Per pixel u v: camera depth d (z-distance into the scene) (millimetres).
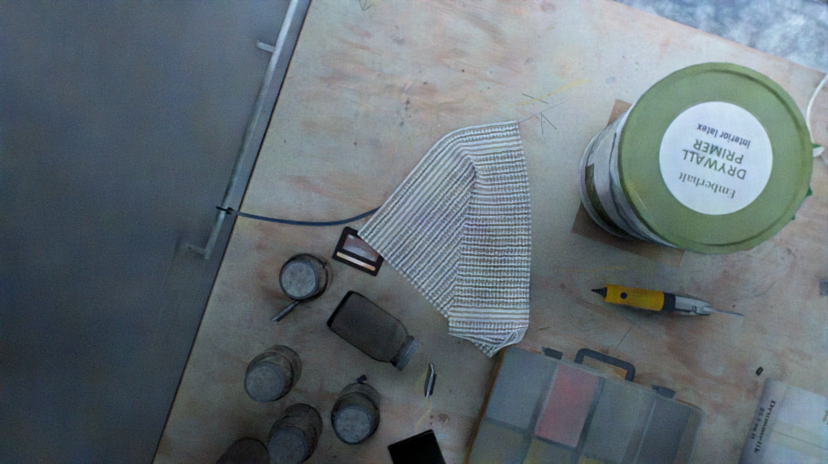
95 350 940
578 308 1445
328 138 1447
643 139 1085
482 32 1449
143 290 1047
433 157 1444
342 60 1448
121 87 762
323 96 1448
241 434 1443
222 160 1220
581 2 1449
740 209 1084
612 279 1445
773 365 1444
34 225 681
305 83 1448
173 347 1313
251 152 1395
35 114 620
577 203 1446
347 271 1445
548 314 1445
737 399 1444
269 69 1192
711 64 1080
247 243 1445
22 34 564
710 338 1444
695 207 1084
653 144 1085
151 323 1136
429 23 1449
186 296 1284
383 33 1448
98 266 859
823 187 1447
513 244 1441
